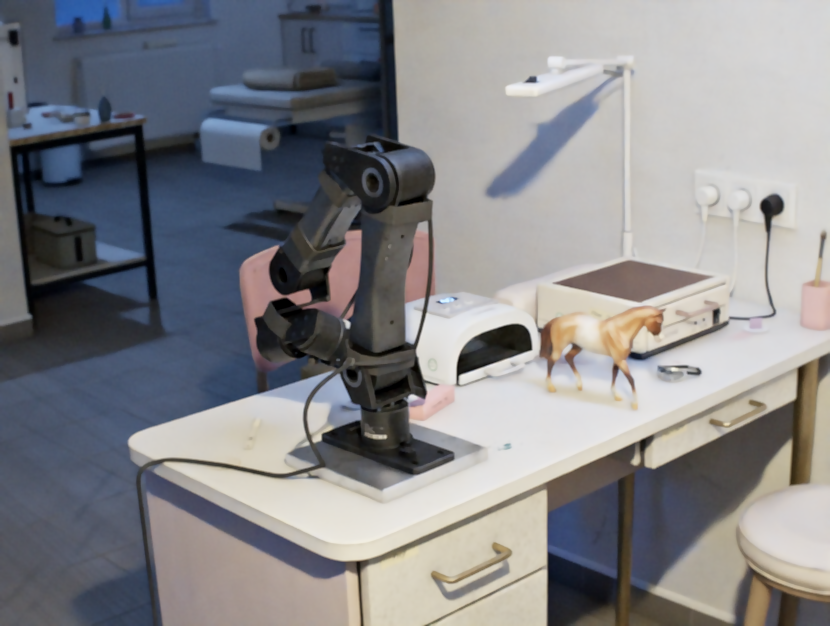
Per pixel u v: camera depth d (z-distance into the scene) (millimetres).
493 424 1929
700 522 2704
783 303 2438
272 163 8618
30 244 5597
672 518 2759
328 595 1656
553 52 2714
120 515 3499
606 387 2057
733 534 2646
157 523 1947
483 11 2831
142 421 4175
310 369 4318
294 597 1716
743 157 2431
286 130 9771
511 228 2920
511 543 1787
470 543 1731
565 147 2751
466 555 1730
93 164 8752
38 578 3157
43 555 3278
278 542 1713
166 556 1951
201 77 9045
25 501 3603
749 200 2424
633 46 2560
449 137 2998
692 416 2023
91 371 4673
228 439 1914
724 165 2468
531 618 1850
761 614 2081
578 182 2747
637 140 2608
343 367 1724
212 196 7645
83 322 5272
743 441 2578
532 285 2386
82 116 5218
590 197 2732
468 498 1687
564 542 3016
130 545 3323
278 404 2046
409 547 1654
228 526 1797
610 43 2600
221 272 5945
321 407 2026
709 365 2133
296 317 1856
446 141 3008
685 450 2028
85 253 5375
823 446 2439
